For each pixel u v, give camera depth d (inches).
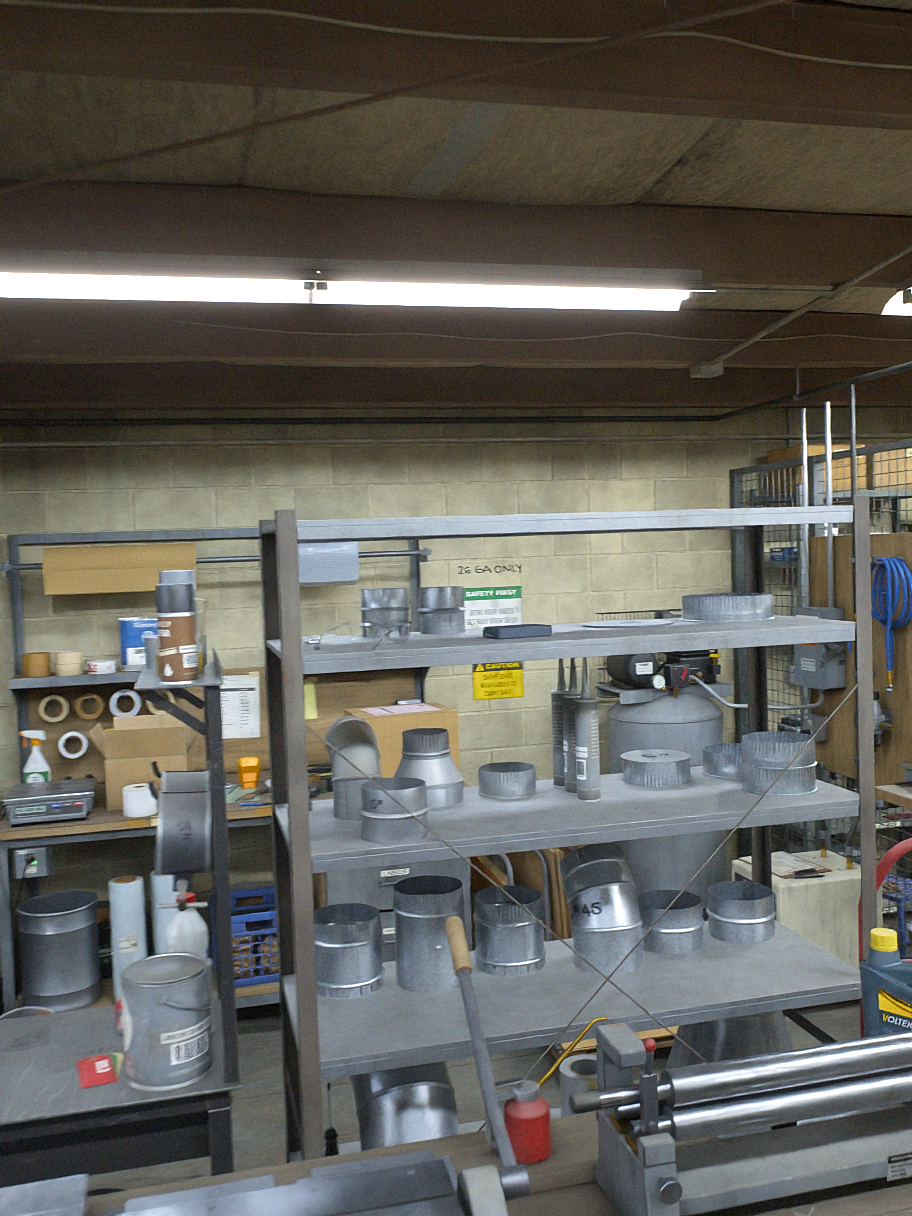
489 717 203.05
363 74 85.09
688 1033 97.92
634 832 83.05
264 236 122.94
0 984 178.76
